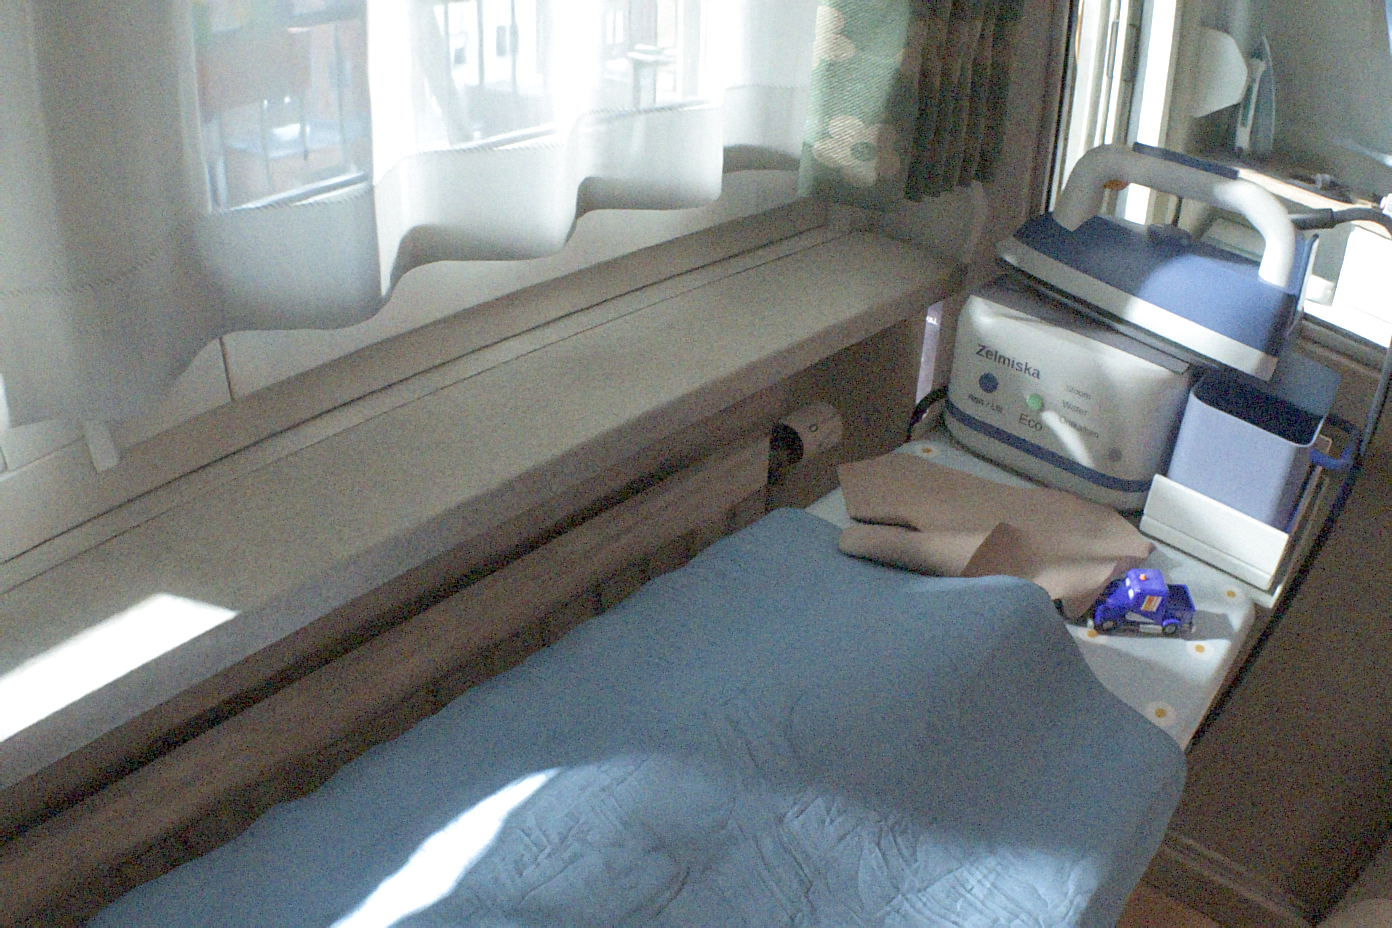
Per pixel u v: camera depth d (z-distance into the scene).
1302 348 0.889
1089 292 0.772
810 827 0.443
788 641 0.528
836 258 0.913
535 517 0.801
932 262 0.918
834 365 1.058
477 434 0.622
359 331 0.616
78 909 0.470
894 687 0.490
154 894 0.406
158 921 0.390
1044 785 0.493
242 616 0.465
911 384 1.215
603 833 0.419
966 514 0.725
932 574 0.645
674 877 0.413
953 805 0.467
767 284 0.849
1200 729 0.885
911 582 0.616
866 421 1.163
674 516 0.793
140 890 0.410
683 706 0.485
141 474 0.543
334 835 0.454
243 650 0.472
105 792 0.489
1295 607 1.031
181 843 0.534
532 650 0.737
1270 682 1.089
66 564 0.486
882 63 0.681
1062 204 0.780
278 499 0.552
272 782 0.571
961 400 0.833
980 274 1.145
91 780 0.546
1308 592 1.012
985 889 0.441
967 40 0.732
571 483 0.622
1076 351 0.739
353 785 0.483
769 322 0.780
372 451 0.601
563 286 0.764
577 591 0.737
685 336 0.753
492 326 0.726
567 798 0.436
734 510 0.862
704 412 0.698
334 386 0.638
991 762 0.492
